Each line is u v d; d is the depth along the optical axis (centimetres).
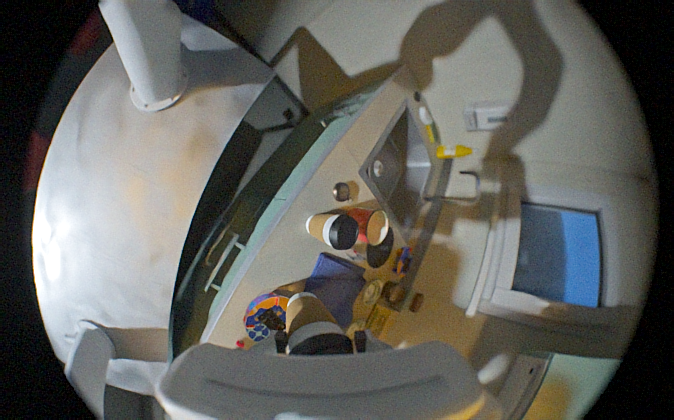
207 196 91.5
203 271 54.8
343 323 45.0
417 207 73.4
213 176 92.5
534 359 17.7
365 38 59.0
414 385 7.2
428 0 32.0
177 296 64.2
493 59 38.3
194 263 71.6
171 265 25.8
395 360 9.6
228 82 28.4
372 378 8.1
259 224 45.2
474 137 73.5
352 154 44.7
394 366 9.0
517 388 16.6
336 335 14.0
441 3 30.7
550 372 9.8
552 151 46.4
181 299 56.7
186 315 43.6
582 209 32.3
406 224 70.6
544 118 39.9
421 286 65.7
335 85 91.9
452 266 62.6
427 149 76.3
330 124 64.4
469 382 5.9
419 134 70.5
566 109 28.6
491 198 66.5
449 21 35.7
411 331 56.6
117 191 17.2
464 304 51.2
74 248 9.4
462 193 78.0
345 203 45.0
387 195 82.7
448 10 31.9
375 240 44.5
